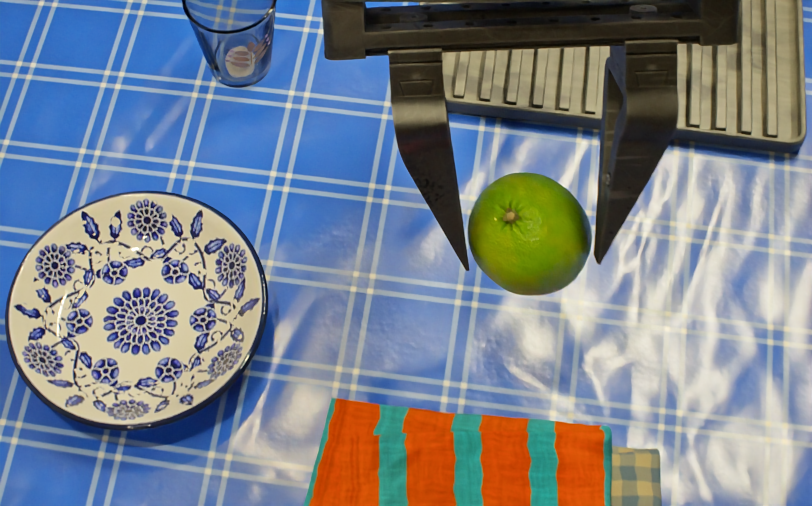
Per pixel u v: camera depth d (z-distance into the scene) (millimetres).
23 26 747
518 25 472
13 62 735
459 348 652
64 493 615
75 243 657
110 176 699
